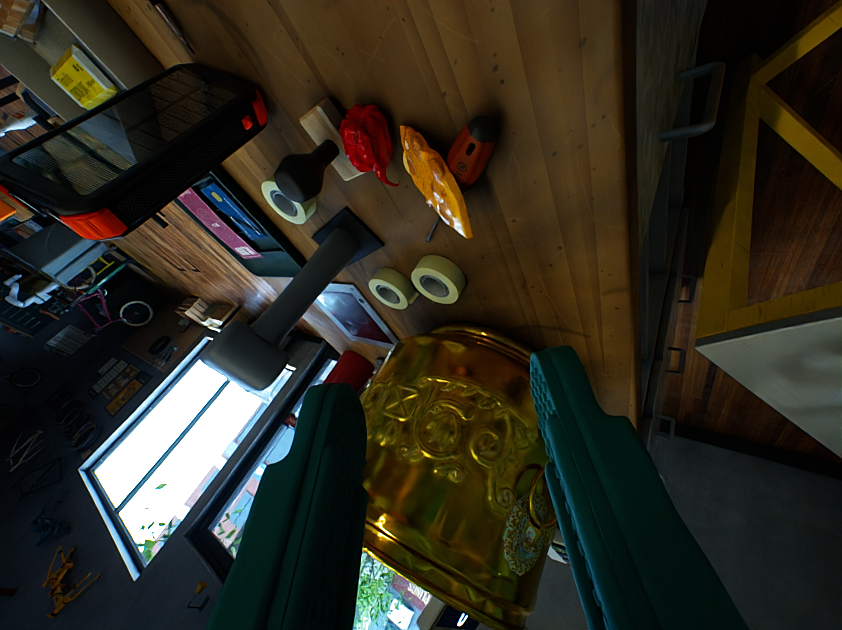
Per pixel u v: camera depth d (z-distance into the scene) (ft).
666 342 2.782
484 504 0.965
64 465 16.519
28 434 20.517
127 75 0.997
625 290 0.904
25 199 0.721
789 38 2.516
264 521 0.236
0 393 21.624
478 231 0.986
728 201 1.845
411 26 0.647
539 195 0.803
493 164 0.795
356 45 0.724
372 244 1.266
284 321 1.148
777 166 3.087
